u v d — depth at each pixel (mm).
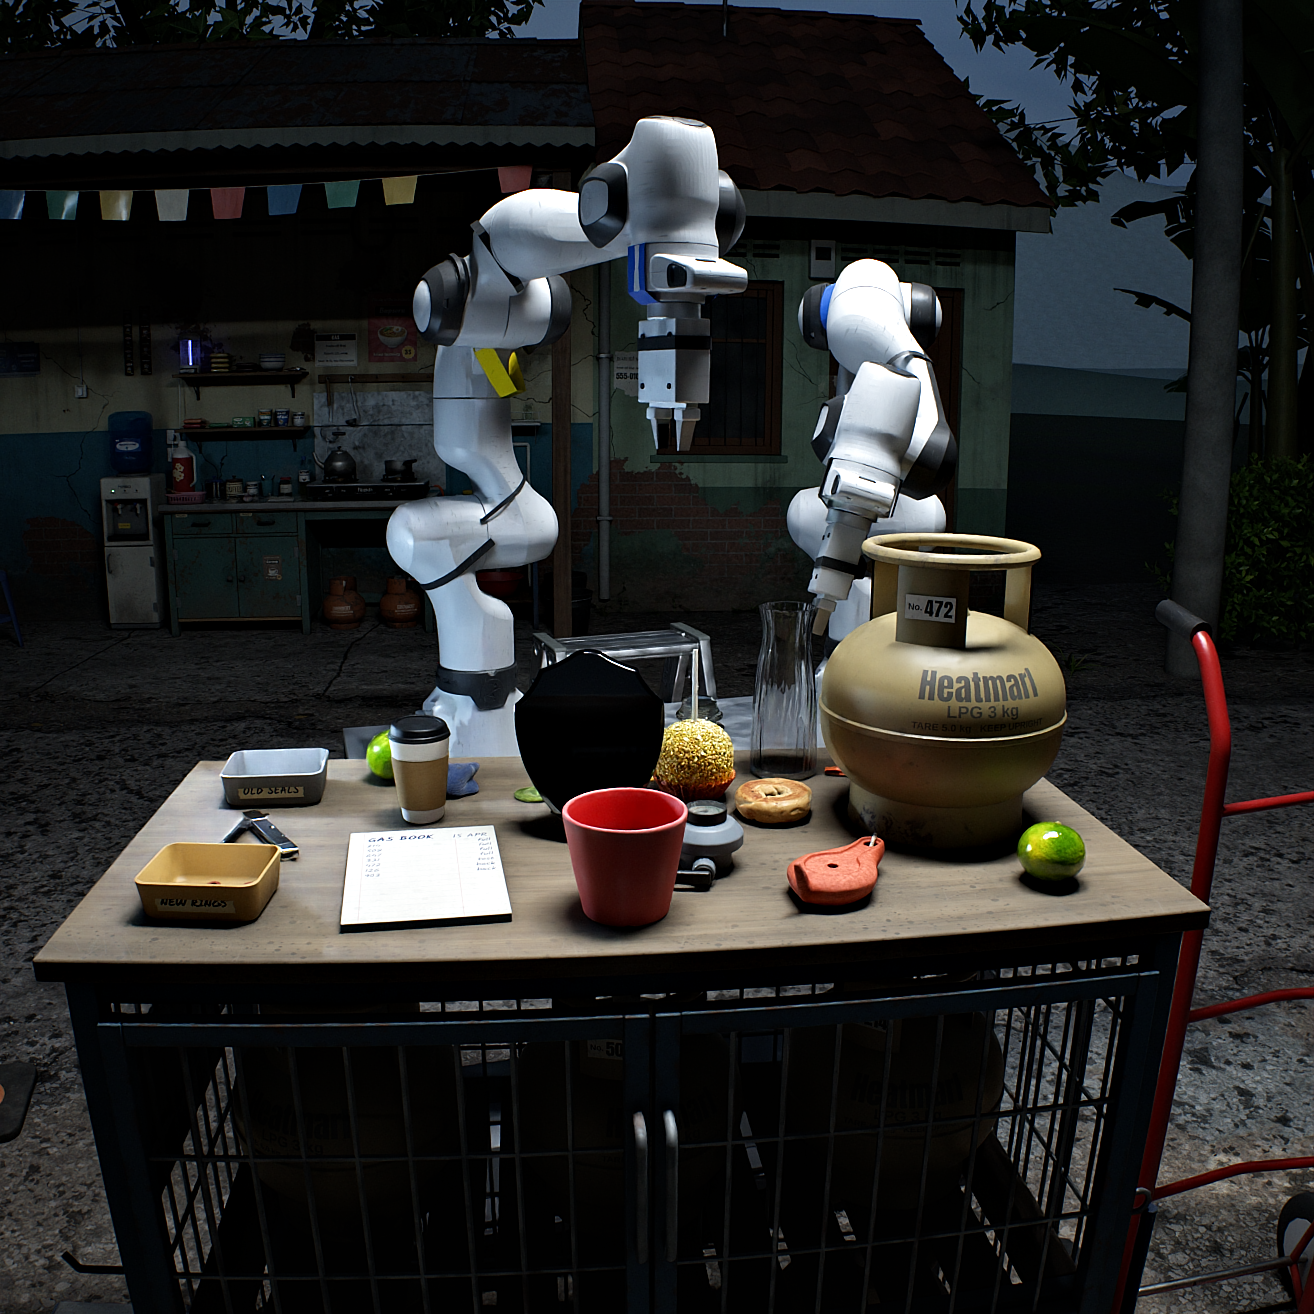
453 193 6696
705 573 7346
